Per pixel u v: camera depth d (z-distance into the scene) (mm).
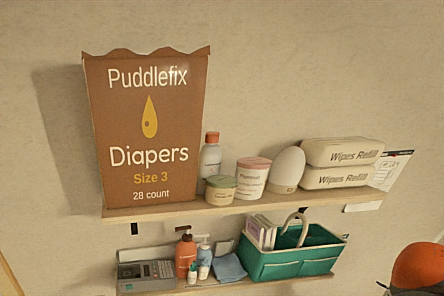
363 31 543
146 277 772
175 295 785
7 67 503
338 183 648
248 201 621
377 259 1065
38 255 814
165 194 606
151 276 775
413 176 810
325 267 800
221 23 503
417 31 556
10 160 616
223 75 561
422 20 544
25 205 697
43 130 584
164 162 554
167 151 539
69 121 579
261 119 633
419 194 863
